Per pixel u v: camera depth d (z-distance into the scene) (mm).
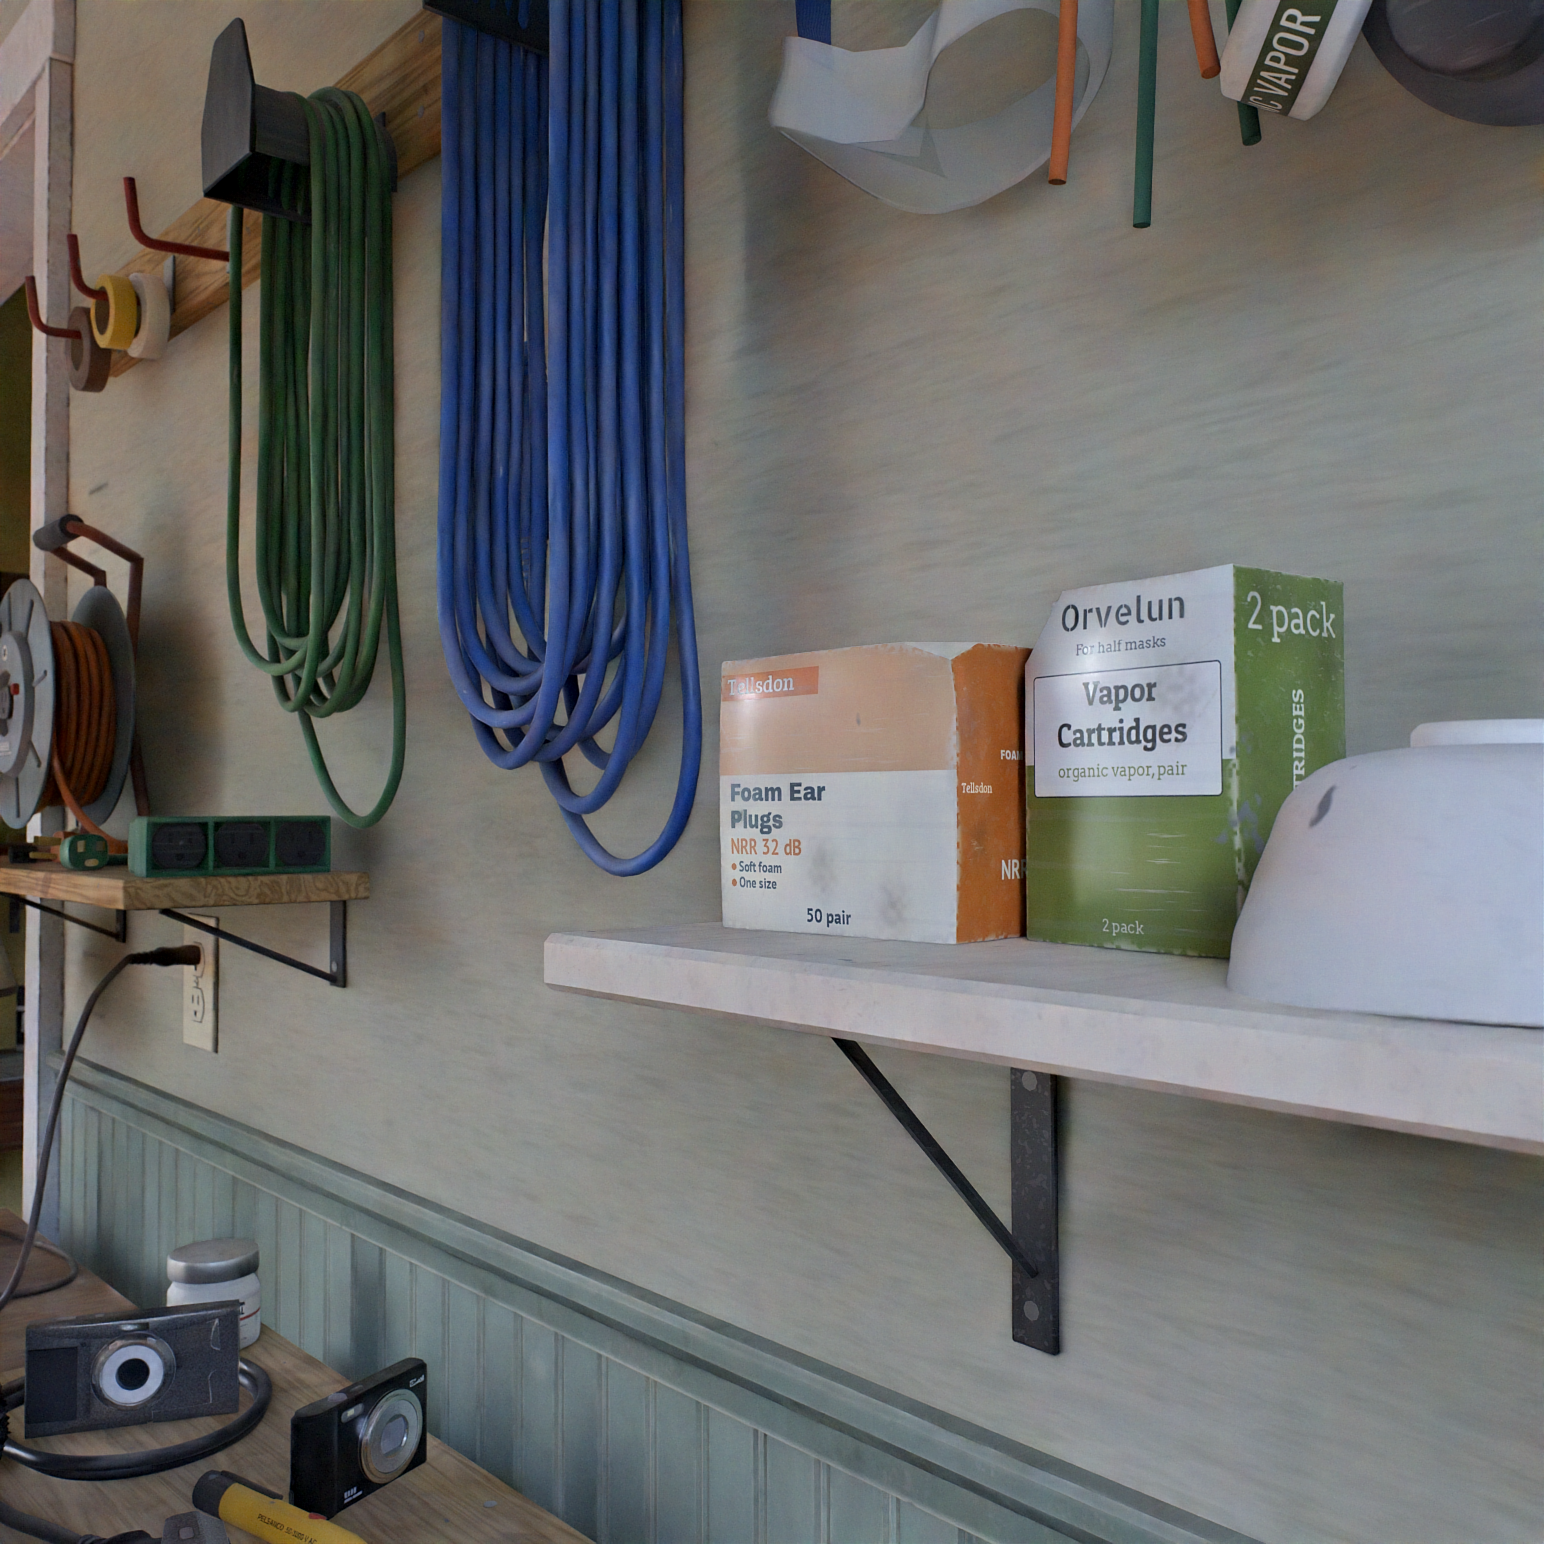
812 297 699
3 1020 2980
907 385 651
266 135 924
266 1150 1128
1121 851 448
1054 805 471
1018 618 601
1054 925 471
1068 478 583
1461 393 467
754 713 528
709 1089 748
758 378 728
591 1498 817
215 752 1264
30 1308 1236
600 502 694
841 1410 649
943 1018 374
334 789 1004
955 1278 621
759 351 728
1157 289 554
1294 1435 504
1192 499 541
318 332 936
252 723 1204
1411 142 481
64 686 1271
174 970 1330
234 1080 1220
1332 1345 494
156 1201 1349
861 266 674
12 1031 2990
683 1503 754
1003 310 610
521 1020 884
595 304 704
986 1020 363
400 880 1004
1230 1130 525
